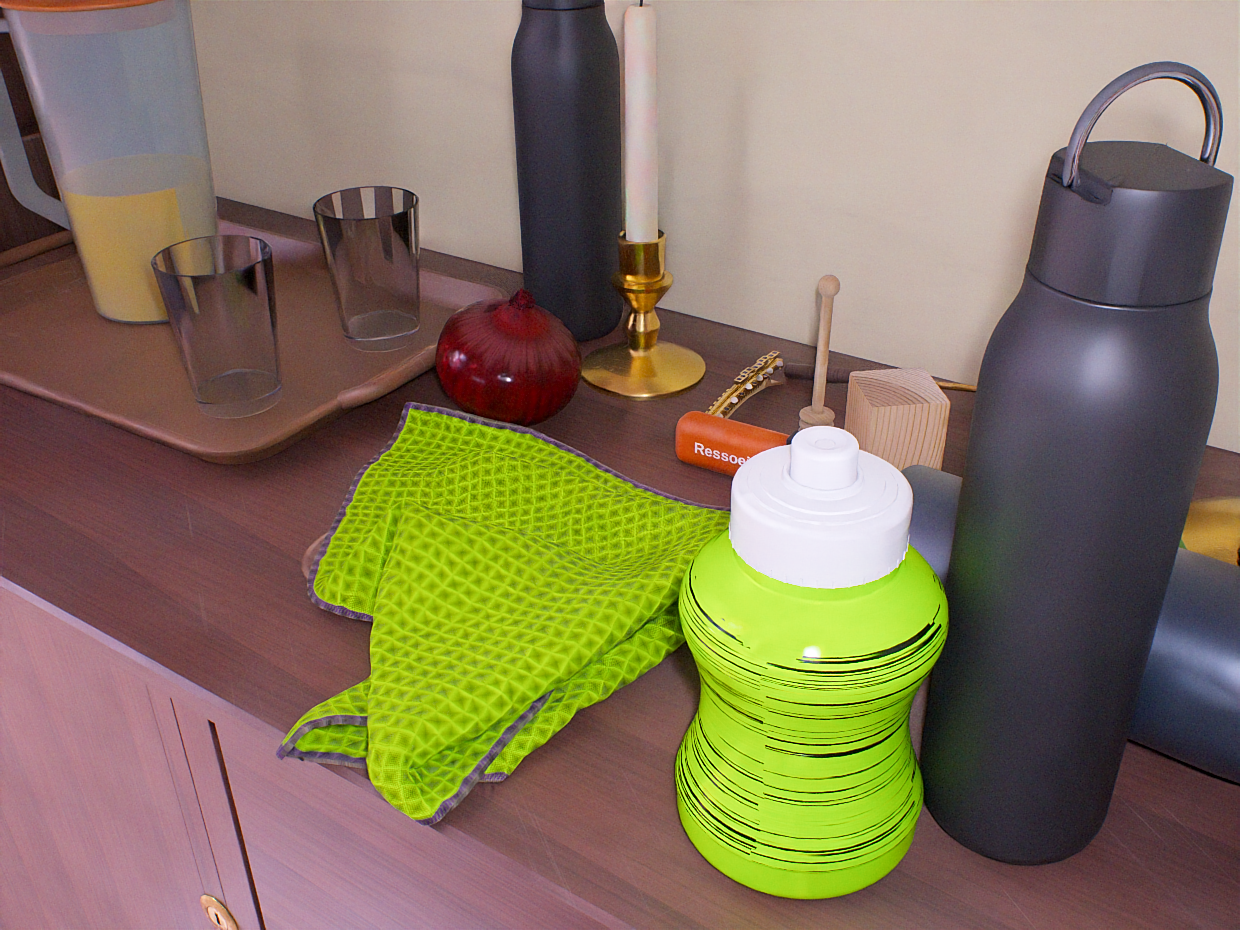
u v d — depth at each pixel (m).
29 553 0.636
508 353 0.705
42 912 0.903
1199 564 0.470
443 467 0.682
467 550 0.561
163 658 0.561
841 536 0.372
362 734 0.512
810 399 0.773
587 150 0.776
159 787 0.667
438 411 0.726
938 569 0.505
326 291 0.929
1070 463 0.357
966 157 0.727
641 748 0.506
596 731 0.515
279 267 0.974
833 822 0.419
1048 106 0.688
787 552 0.379
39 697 0.711
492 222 0.968
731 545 0.415
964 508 0.401
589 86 0.757
